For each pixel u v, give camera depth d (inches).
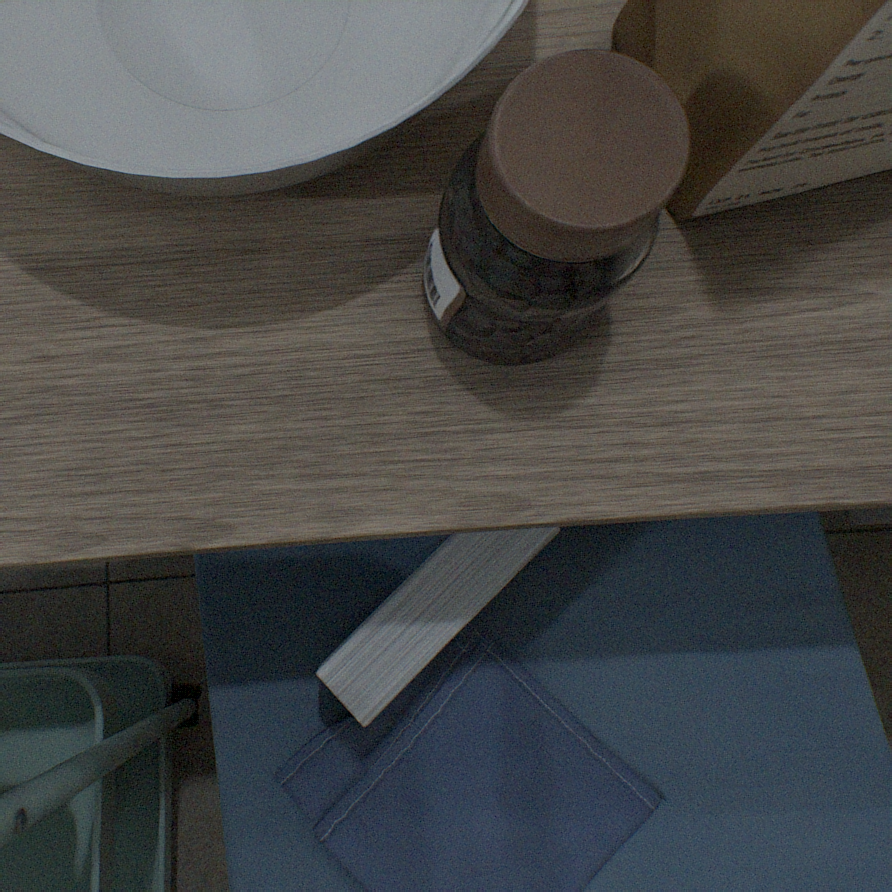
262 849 26.58
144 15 18.91
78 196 18.41
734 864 26.58
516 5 14.38
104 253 18.19
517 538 23.22
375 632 22.82
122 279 18.09
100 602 45.41
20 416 17.56
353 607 27.74
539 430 17.53
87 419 17.55
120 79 18.42
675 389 17.69
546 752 26.69
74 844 29.81
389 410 17.60
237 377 17.72
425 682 27.16
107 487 17.30
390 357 17.80
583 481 17.35
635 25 17.87
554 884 26.15
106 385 17.68
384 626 22.84
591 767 26.74
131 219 18.33
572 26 19.14
